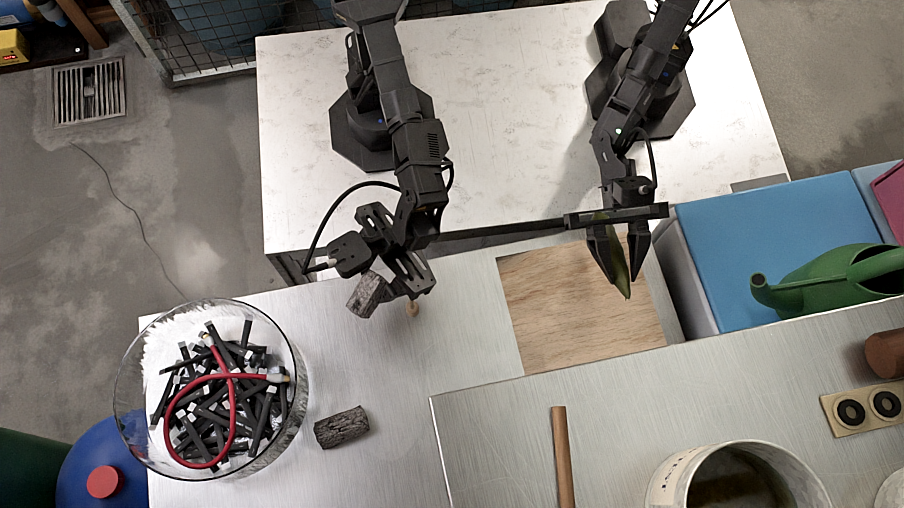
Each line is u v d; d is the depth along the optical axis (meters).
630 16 1.310
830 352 0.430
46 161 2.074
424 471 0.995
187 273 1.946
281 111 1.299
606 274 0.996
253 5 2.006
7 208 2.019
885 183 1.081
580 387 0.423
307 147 1.272
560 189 1.240
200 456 0.967
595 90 1.304
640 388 0.423
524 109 1.300
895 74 2.180
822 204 1.105
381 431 1.015
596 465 0.407
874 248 0.977
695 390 0.422
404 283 0.874
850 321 0.438
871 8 2.273
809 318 0.438
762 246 1.080
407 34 1.362
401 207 0.833
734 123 1.288
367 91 1.059
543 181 1.246
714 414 0.417
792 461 0.347
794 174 2.053
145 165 2.069
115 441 1.358
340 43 1.354
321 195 1.236
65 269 1.951
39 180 2.052
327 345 1.061
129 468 1.318
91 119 2.127
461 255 1.113
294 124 1.289
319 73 1.329
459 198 1.234
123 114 2.133
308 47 1.351
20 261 1.960
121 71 2.190
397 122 0.828
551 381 0.424
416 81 1.323
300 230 1.212
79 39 2.197
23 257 1.964
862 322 0.437
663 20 0.925
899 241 1.076
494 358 1.053
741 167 1.255
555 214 1.222
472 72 1.330
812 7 2.274
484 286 1.095
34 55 2.175
